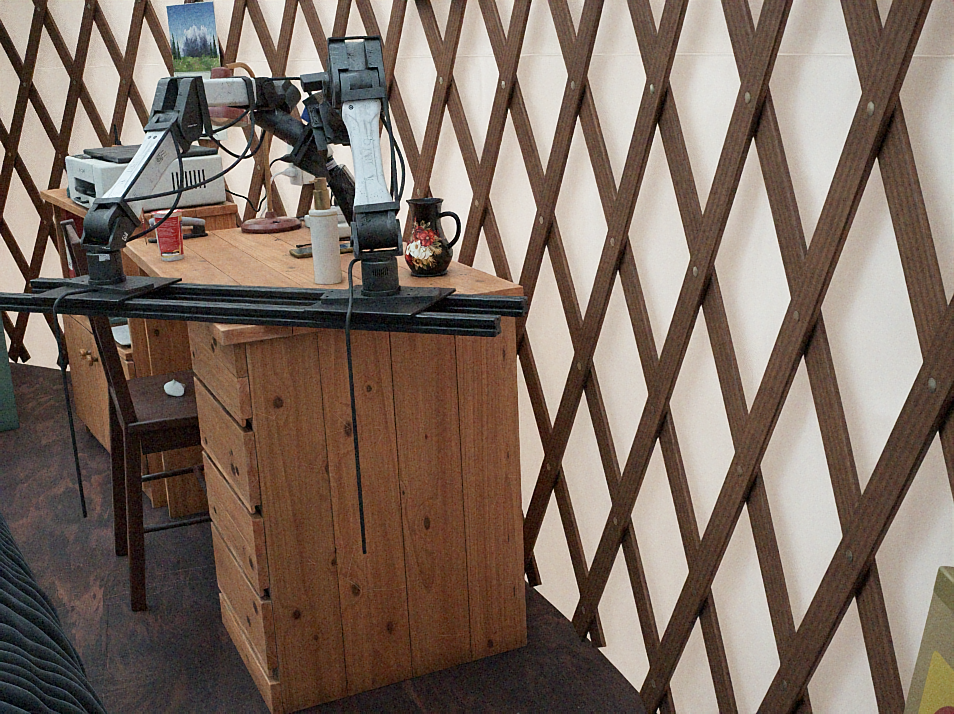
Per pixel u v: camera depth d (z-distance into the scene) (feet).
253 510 6.765
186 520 8.583
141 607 8.590
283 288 6.924
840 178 4.242
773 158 4.825
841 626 4.833
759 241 5.213
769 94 4.844
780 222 4.824
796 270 4.730
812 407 4.888
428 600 7.424
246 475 6.719
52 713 2.155
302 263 8.220
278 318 6.414
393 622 7.350
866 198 4.289
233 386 6.661
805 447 4.990
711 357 5.829
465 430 7.249
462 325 6.011
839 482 4.548
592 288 6.873
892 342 4.217
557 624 8.109
